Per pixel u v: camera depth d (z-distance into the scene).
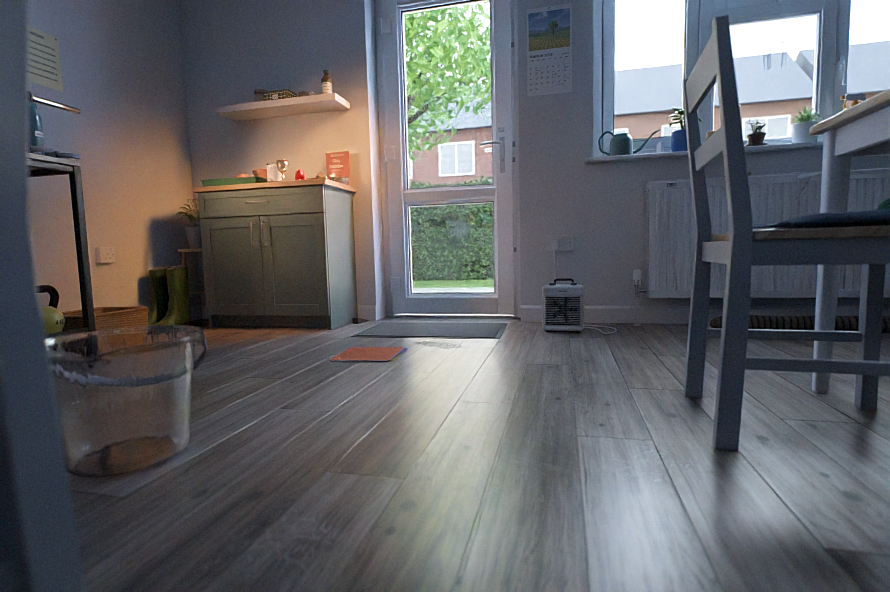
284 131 3.034
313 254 2.634
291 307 2.692
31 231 2.252
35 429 0.377
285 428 1.173
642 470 0.905
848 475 0.865
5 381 0.356
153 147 2.927
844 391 1.345
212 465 0.976
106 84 2.626
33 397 0.376
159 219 2.969
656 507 0.776
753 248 0.937
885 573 0.609
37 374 0.379
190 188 3.217
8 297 0.358
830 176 1.262
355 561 0.661
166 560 0.674
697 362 1.308
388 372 1.692
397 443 1.063
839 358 1.722
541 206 2.696
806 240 0.909
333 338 2.397
